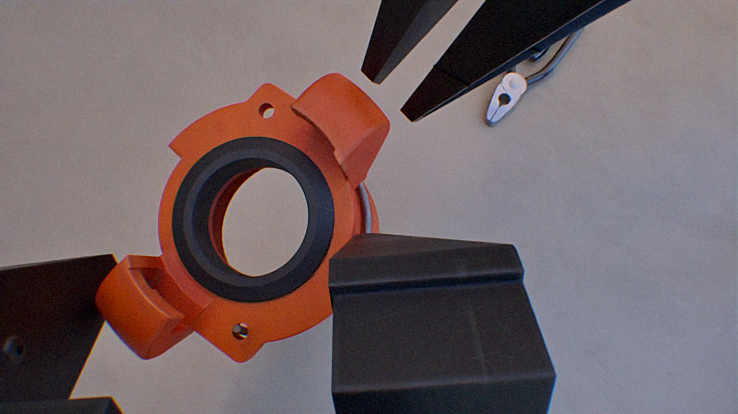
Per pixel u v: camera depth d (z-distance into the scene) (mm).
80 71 330
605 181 356
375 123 144
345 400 59
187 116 331
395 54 149
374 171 337
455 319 64
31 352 122
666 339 331
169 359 291
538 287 329
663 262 345
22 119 317
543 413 62
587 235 343
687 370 327
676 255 347
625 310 332
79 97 326
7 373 113
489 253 70
